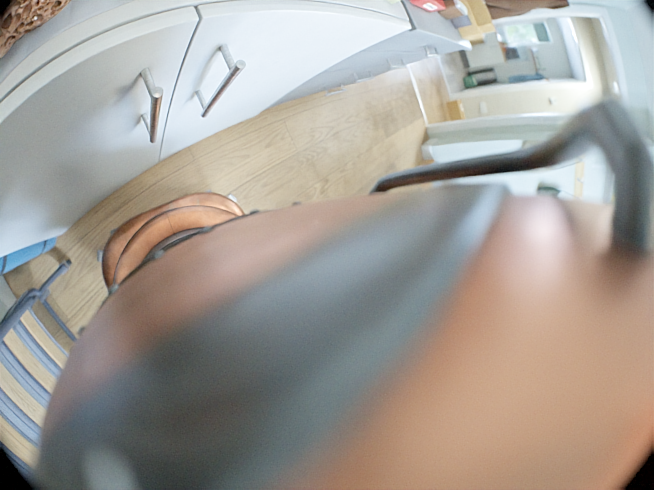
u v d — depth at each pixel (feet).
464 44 2.187
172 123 1.201
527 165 0.218
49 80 0.174
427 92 7.006
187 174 2.602
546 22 5.934
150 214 1.710
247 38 0.665
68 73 0.216
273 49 0.894
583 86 4.026
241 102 1.717
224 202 2.195
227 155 2.940
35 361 0.455
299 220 0.186
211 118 1.708
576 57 5.097
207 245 0.201
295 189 3.763
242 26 0.557
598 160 2.951
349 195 4.634
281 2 0.544
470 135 6.042
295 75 1.619
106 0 0.188
